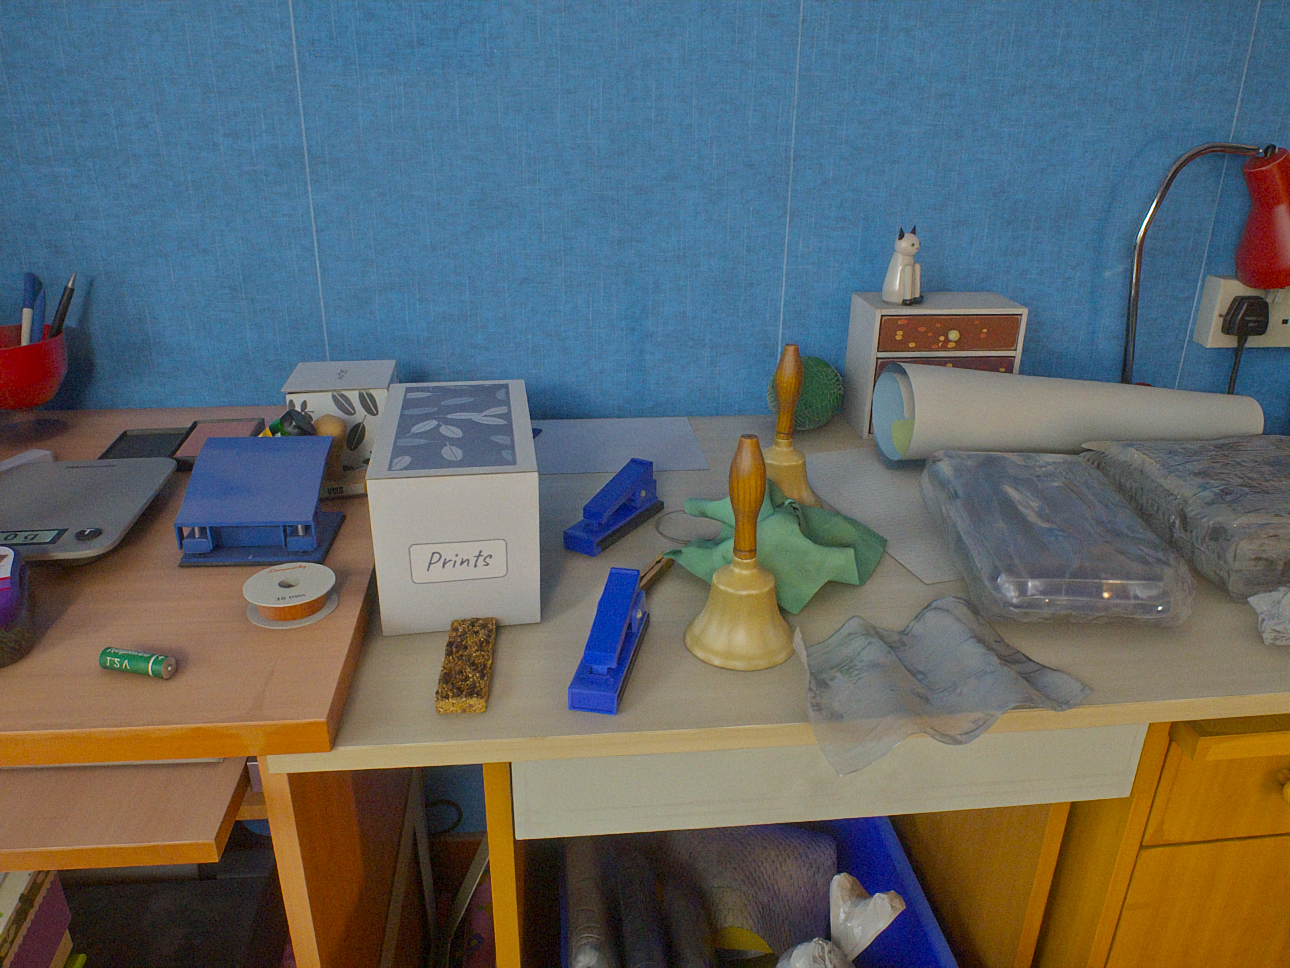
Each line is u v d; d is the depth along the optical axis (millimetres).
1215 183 1160
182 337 1106
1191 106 1121
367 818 941
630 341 1163
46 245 1051
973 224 1150
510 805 684
